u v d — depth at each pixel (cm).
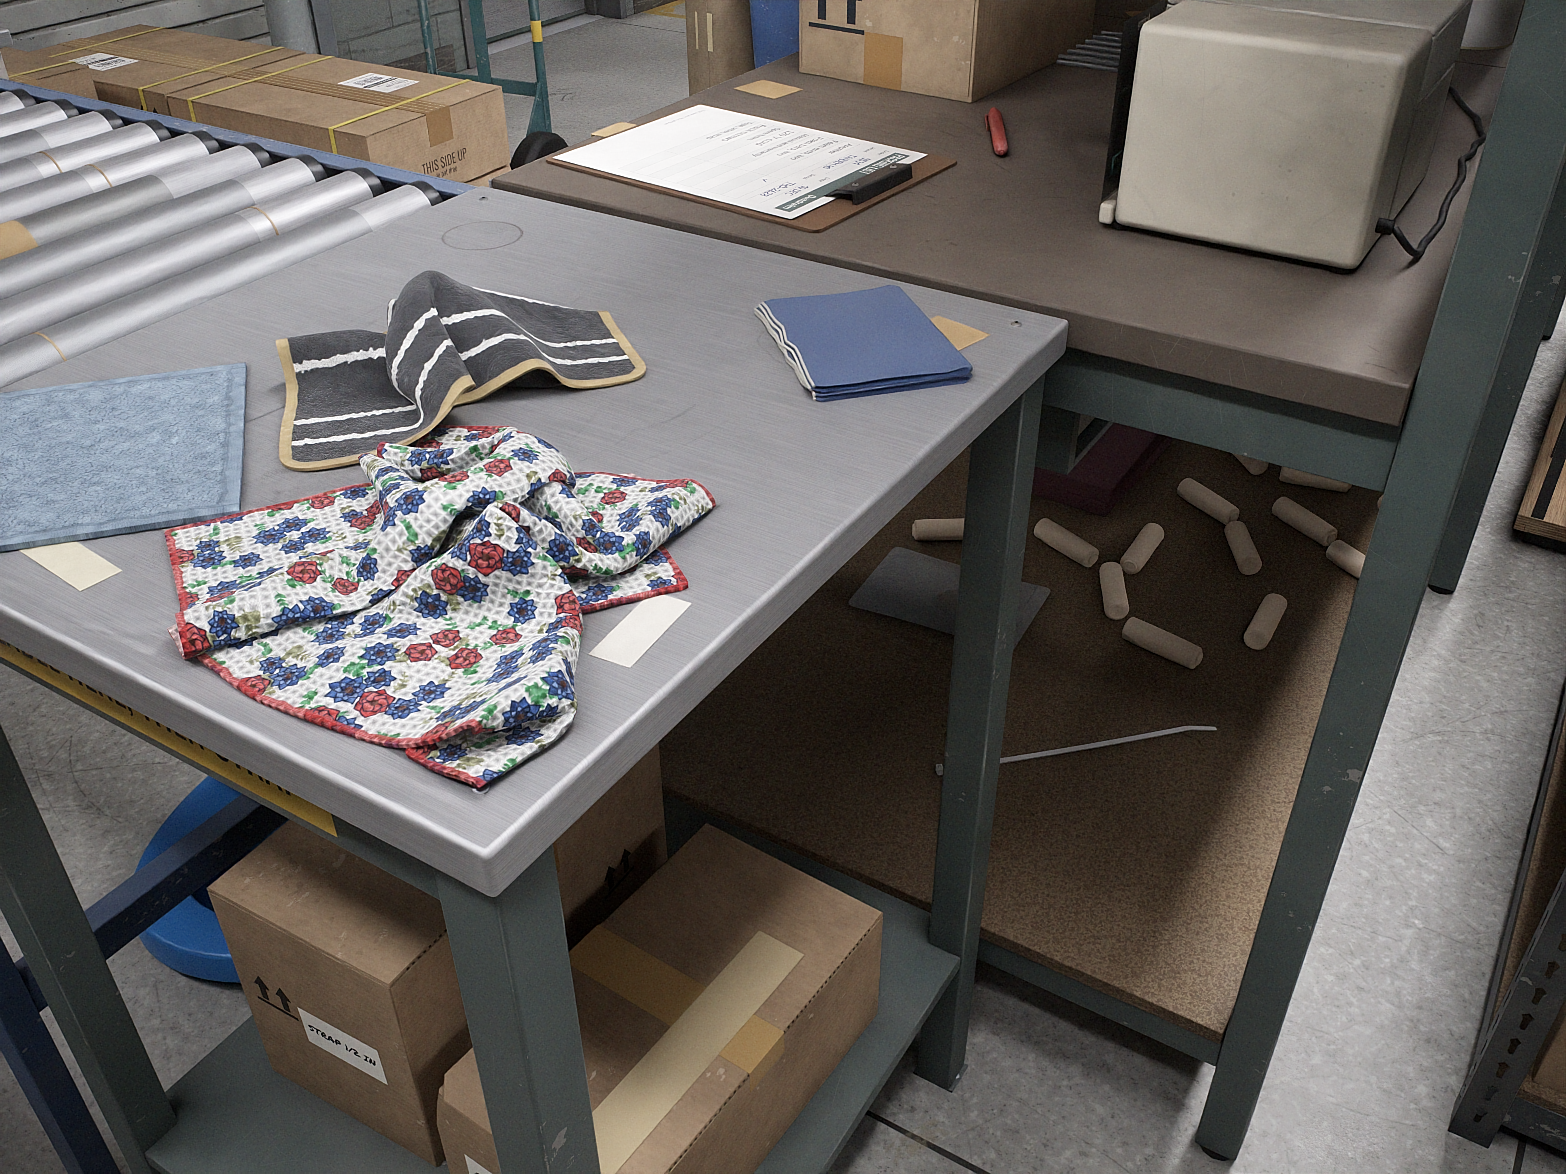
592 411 88.1
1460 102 142.7
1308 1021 155.0
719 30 340.9
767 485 80.4
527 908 62.1
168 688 65.2
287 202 121.0
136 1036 113.0
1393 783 186.8
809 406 88.6
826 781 160.2
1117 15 176.4
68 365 93.9
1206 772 161.2
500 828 57.6
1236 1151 138.5
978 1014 156.0
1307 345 95.4
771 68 155.4
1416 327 97.9
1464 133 135.4
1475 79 151.6
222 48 331.9
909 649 180.7
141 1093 115.5
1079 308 100.7
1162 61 104.3
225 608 66.5
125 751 192.8
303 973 109.7
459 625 68.0
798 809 156.4
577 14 552.4
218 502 78.1
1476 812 182.2
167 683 65.5
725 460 82.9
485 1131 104.2
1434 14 105.8
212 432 84.9
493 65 493.9
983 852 129.0
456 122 294.3
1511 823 180.5
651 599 71.0
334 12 434.2
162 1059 151.2
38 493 79.0
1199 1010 133.5
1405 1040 152.9
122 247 115.6
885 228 114.1
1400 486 94.9
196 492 79.0
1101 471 208.6
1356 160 100.5
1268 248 107.2
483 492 70.8
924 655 179.7
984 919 143.0
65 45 334.8
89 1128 128.3
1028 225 114.6
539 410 88.2
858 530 78.5
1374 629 101.4
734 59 345.1
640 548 71.8
